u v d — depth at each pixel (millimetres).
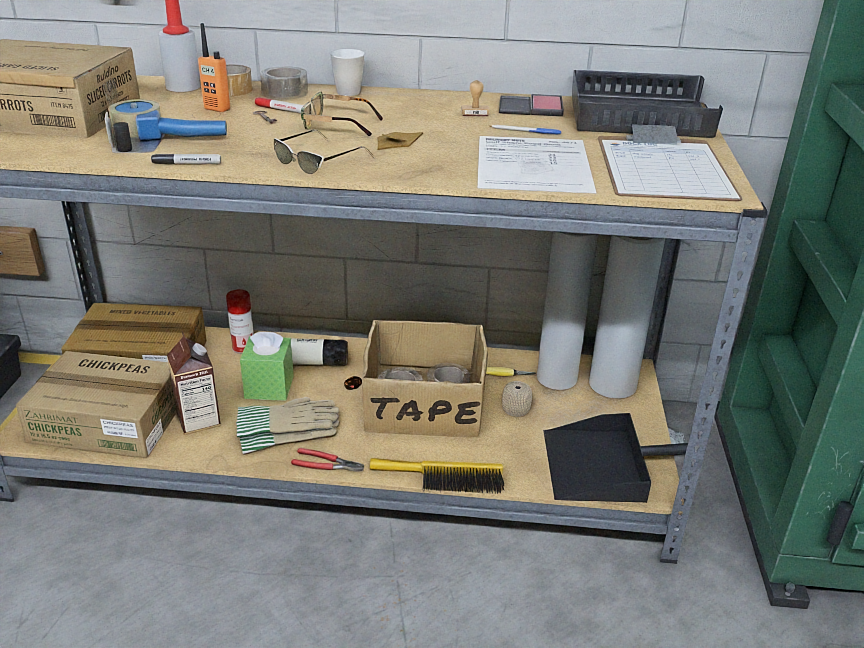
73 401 1999
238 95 1992
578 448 2060
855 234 1809
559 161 1663
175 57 1960
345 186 1559
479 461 2020
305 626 1803
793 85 1989
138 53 2118
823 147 1889
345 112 1901
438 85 2079
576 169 1629
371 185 1553
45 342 2639
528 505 1934
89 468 2024
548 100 1955
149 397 2017
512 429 2124
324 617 1823
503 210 1555
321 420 2089
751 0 1901
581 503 1909
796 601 1852
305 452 2022
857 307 1534
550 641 1781
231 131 1781
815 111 1849
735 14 1920
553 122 1866
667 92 2029
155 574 1915
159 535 2016
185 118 1847
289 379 2241
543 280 2334
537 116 1900
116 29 2092
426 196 1556
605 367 2198
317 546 1995
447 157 1675
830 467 1699
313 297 2445
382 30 2024
